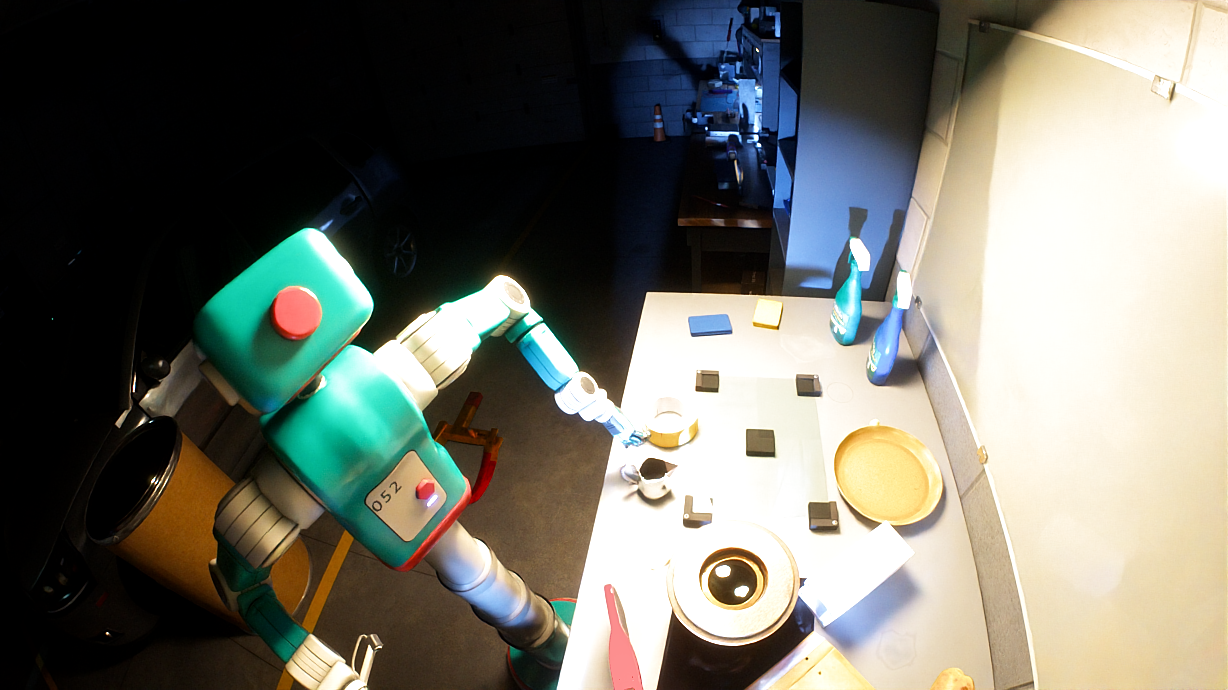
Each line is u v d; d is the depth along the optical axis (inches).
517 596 35.07
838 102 36.43
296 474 14.92
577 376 30.78
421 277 134.52
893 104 35.10
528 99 204.93
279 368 11.68
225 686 48.41
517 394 93.44
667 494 34.53
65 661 41.20
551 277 124.48
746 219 65.26
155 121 165.86
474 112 212.44
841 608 23.68
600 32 176.85
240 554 14.03
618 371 95.31
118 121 139.67
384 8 170.84
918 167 38.83
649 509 33.75
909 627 24.28
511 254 137.04
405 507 20.75
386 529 20.00
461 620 60.22
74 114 107.76
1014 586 21.16
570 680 25.01
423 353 20.40
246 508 13.97
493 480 78.60
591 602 28.87
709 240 70.15
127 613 41.96
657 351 46.24
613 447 38.29
